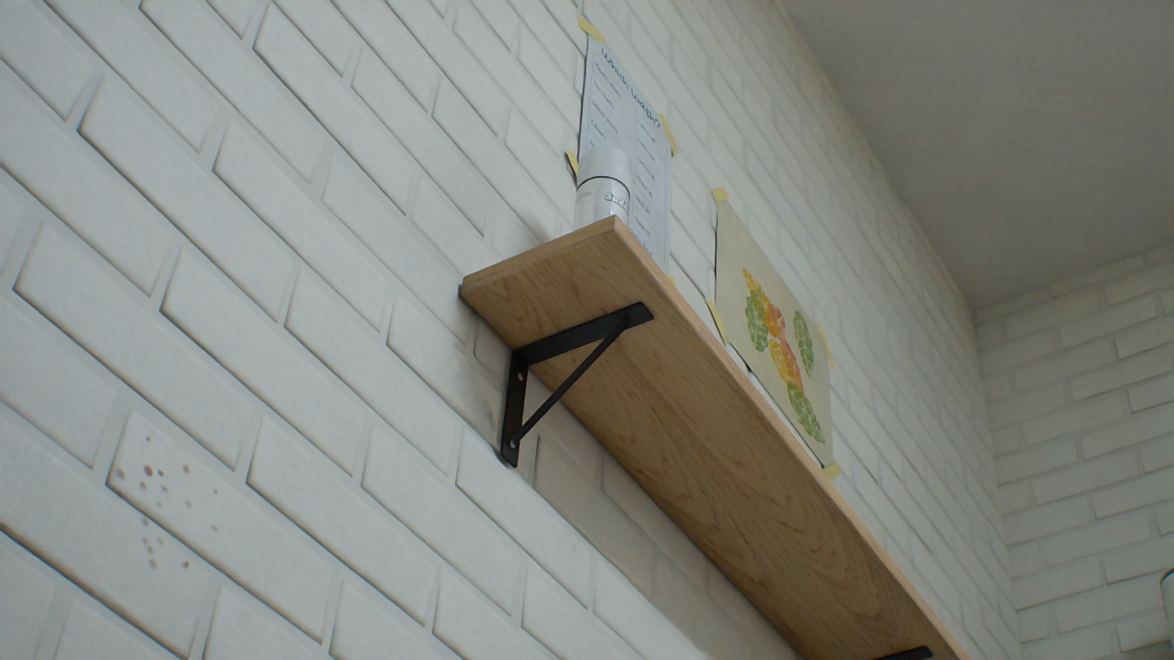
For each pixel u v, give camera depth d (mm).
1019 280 3344
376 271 1311
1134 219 3191
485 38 1656
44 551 883
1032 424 3140
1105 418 3048
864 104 3010
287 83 1283
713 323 1968
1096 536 2891
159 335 1038
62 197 997
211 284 1105
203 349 1078
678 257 1937
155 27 1150
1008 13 2829
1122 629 2738
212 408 1062
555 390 1509
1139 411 3013
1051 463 3052
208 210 1131
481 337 1430
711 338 1461
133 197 1065
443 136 1501
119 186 1052
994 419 3203
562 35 1851
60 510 905
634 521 1586
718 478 1600
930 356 2948
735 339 2013
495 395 1416
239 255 1147
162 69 1138
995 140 3057
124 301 1018
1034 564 2930
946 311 3189
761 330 2116
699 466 1586
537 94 1728
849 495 2225
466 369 1386
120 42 1103
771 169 2420
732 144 2292
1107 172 3100
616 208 1521
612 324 1429
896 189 3162
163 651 946
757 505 1631
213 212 1136
